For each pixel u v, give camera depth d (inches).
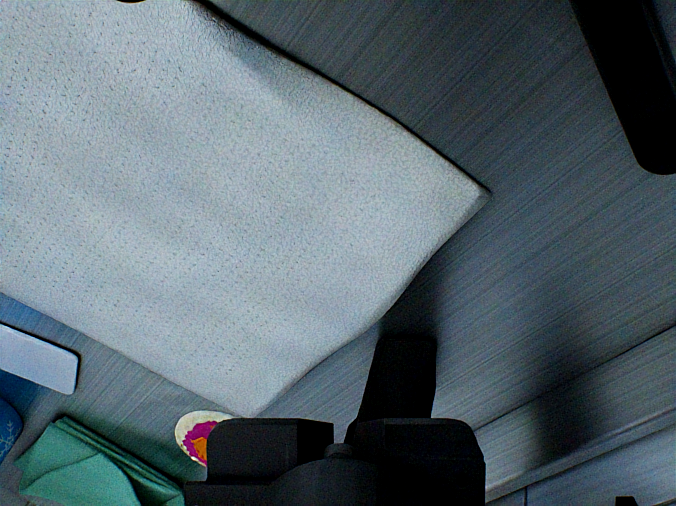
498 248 16.33
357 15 13.30
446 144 14.77
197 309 20.01
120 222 18.30
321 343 19.74
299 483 6.94
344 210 16.38
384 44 13.57
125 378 23.52
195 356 21.54
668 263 15.57
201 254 18.39
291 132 15.20
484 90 13.76
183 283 19.38
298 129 15.10
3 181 18.22
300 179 16.05
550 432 18.18
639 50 12.08
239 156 15.99
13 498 32.72
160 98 15.39
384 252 16.92
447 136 14.63
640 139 13.18
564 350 18.11
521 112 13.90
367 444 9.87
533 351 18.38
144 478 26.83
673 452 15.63
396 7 13.03
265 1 13.51
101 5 14.14
